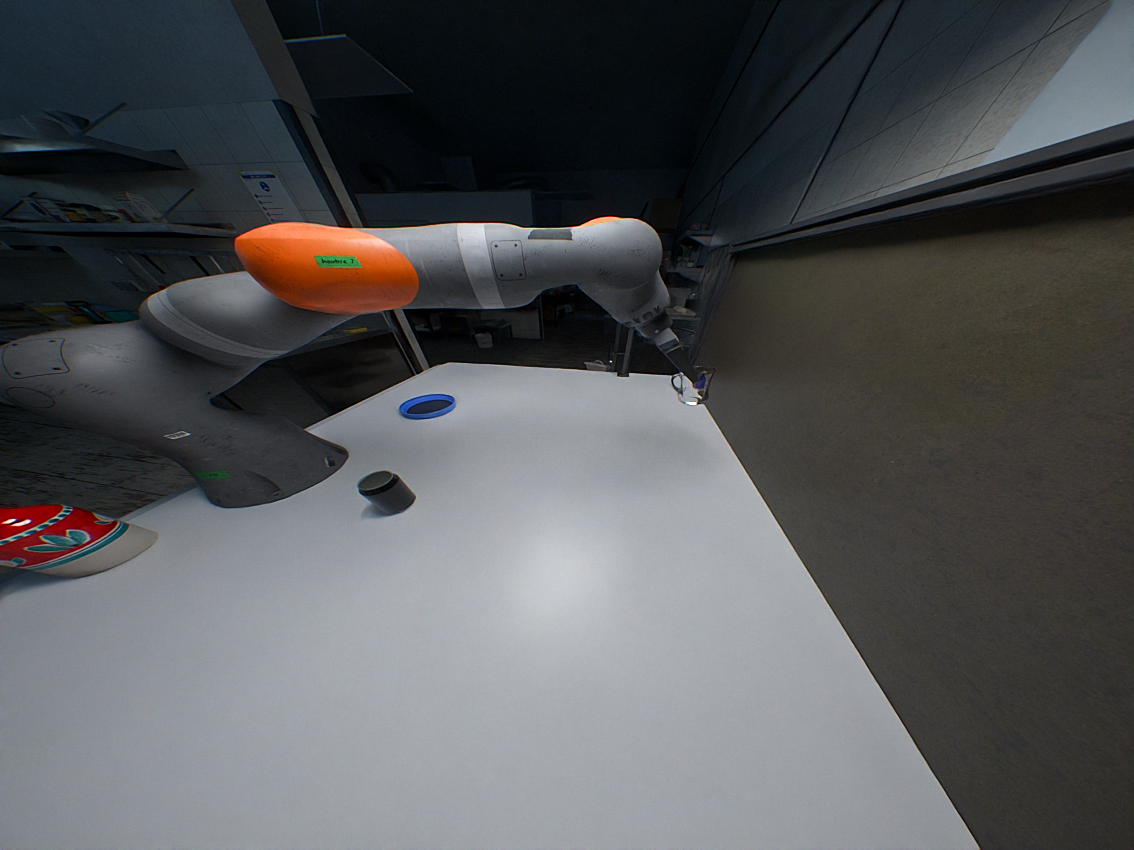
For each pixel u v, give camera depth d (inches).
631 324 17.32
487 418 34.16
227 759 10.14
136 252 56.60
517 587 15.93
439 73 129.51
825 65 43.33
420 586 15.85
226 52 35.65
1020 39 19.40
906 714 11.30
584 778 9.95
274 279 10.65
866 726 11.28
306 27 106.54
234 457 18.92
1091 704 7.37
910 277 13.54
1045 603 8.32
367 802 9.40
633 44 110.33
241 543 18.02
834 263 18.58
